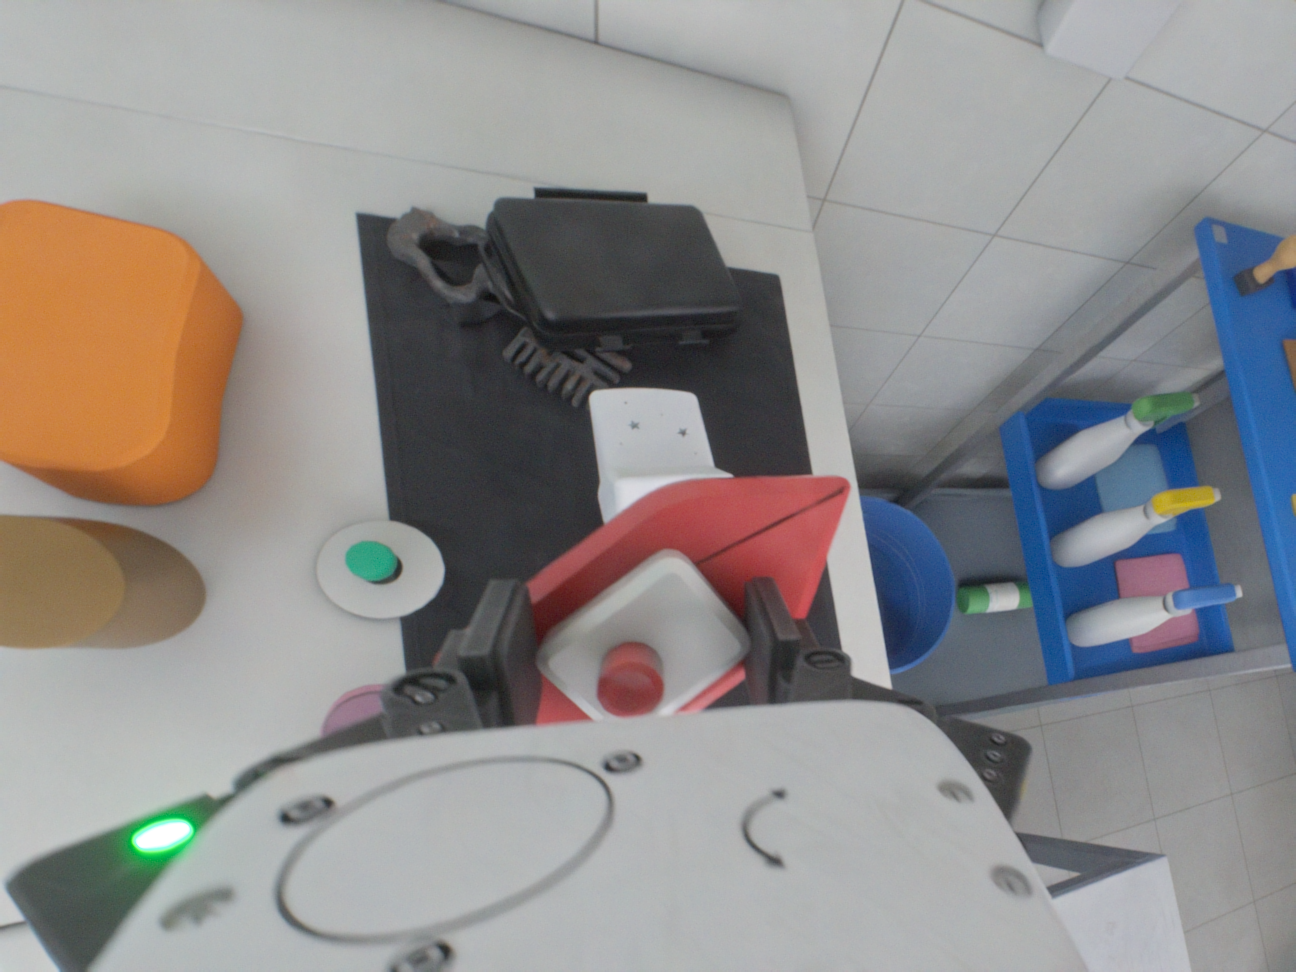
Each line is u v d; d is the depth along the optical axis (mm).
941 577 1151
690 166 494
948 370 1038
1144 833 1731
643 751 96
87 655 318
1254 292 703
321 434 371
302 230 382
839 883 77
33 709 308
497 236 386
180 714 329
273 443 361
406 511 383
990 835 92
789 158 533
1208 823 1837
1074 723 1685
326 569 357
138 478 312
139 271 310
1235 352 676
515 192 436
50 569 267
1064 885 800
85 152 346
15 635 264
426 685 120
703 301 430
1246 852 1885
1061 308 922
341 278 387
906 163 632
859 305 836
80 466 293
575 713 177
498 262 390
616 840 78
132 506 333
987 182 672
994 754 135
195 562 340
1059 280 857
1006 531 1523
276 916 66
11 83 338
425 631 378
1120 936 788
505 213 378
